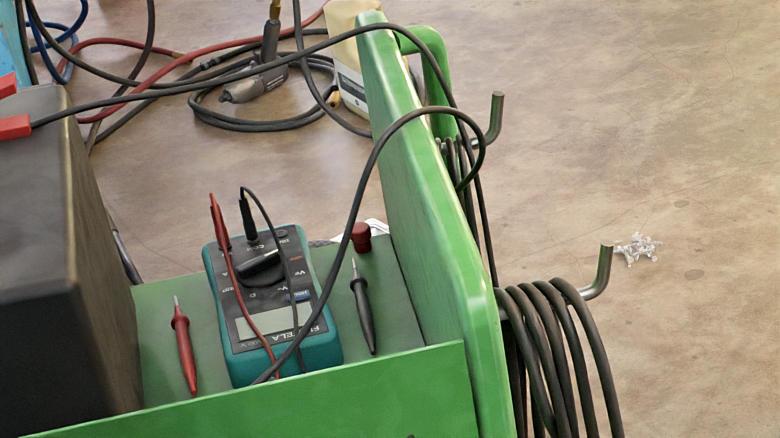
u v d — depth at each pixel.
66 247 1.098
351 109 3.950
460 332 1.020
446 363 1.019
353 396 1.014
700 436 2.963
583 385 1.185
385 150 1.304
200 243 3.564
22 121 1.214
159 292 1.445
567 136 3.810
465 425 1.050
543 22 4.261
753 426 2.974
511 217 3.562
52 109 1.243
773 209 3.516
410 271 1.344
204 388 1.335
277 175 3.761
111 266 1.287
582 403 1.193
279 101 4.029
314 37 4.280
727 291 3.299
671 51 4.094
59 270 1.075
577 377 1.182
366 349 1.361
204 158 3.841
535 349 1.249
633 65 4.051
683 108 3.873
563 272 3.389
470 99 3.975
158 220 3.646
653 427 2.991
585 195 3.610
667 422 2.999
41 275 1.071
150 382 1.346
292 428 1.015
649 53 4.093
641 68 4.037
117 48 4.302
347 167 3.768
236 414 0.998
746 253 3.397
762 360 3.120
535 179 3.675
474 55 4.147
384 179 1.398
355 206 1.156
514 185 3.661
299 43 3.776
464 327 1.011
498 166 3.728
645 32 4.181
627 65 4.053
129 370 1.243
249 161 3.817
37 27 3.864
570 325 1.168
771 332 3.185
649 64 4.050
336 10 3.799
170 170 3.809
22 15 3.763
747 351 3.144
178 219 3.644
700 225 3.488
